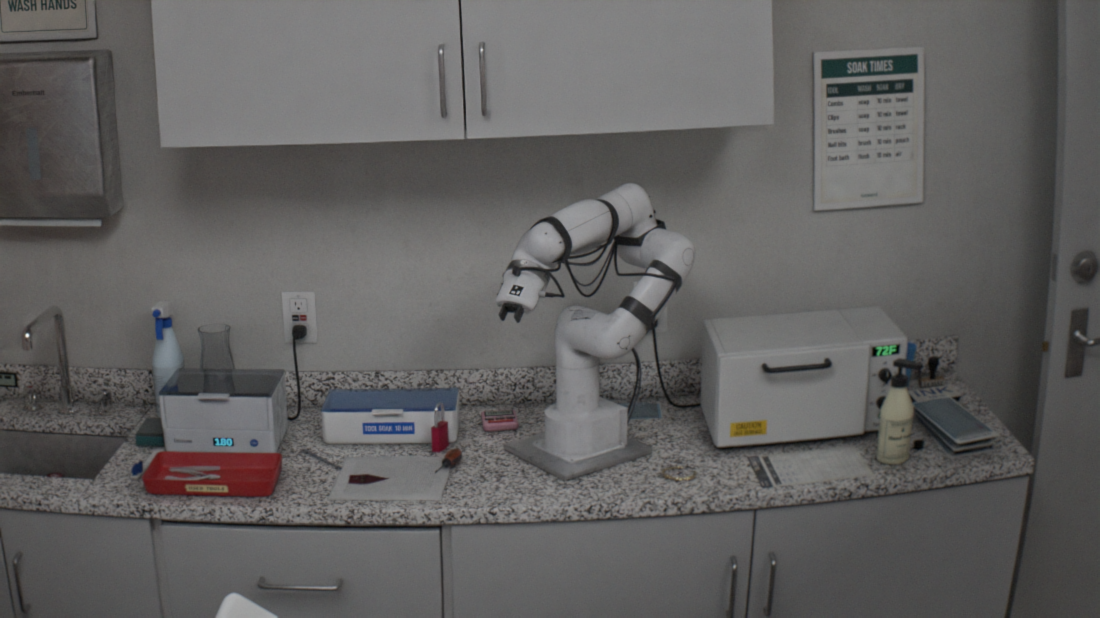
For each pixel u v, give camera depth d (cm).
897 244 255.3
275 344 274.3
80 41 275.9
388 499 221.6
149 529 224.8
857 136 253.9
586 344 227.8
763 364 225.8
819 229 257.5
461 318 268.6
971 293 253.5
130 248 277.2
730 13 226.3
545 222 226.1
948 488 204.7
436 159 267.3
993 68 250.4
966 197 252.6
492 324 267.8
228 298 275.0
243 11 237.9
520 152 265.0
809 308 258.6
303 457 244.1
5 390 281.9
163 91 240.8
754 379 226.7
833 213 256.9
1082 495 230.4
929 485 204.2
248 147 272.4
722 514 210.6
